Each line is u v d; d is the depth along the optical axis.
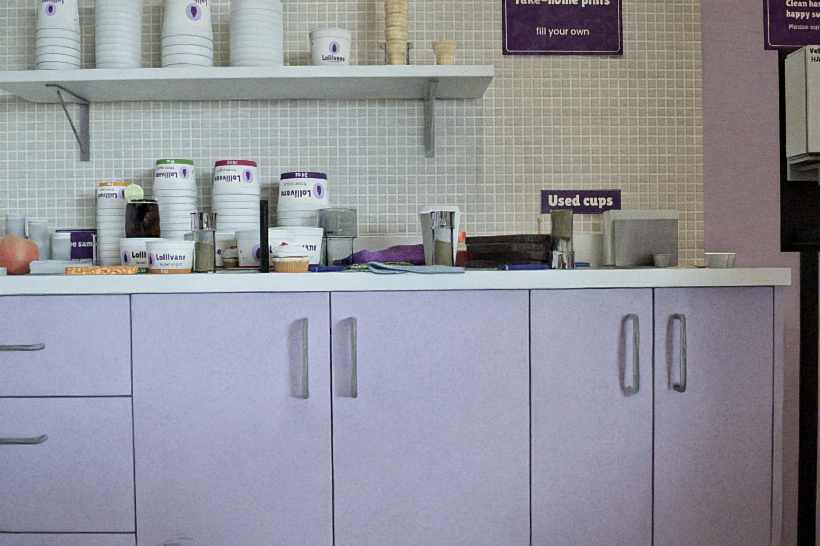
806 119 1.547
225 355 1.363
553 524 1.382
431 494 1.376
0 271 1.395
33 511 1.360
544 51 1.911
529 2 1.908
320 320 1.366
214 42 1.896
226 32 1.896
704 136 1.929
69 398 1.358
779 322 1.386
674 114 1.926
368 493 1.373
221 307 1.361
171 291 1.334
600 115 1.922
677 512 1.387
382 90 1.816
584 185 1.924
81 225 1.896
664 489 1.386
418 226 1.916
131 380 1.364
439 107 1.912
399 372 1.371
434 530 1.377
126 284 1.332
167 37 1.738
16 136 1.888
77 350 1.357
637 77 1.922
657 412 1.383
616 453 1.383
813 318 1.651
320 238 1.607
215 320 1.362
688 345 1.382
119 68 1.667
